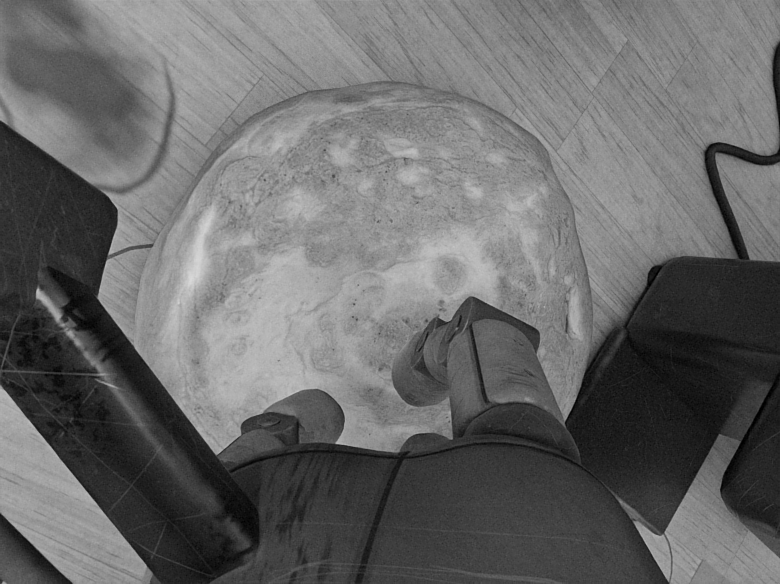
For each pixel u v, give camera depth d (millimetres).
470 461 84
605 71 374
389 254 275
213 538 71
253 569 71
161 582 73
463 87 333
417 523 75
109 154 262
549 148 361
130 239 269
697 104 410
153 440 69
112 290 268
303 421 191
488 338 129
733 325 327
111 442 69
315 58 296
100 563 277
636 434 393
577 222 376
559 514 77
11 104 246
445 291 285
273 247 254
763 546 490
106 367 68
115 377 68
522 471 82
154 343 246
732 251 439
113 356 69
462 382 119
